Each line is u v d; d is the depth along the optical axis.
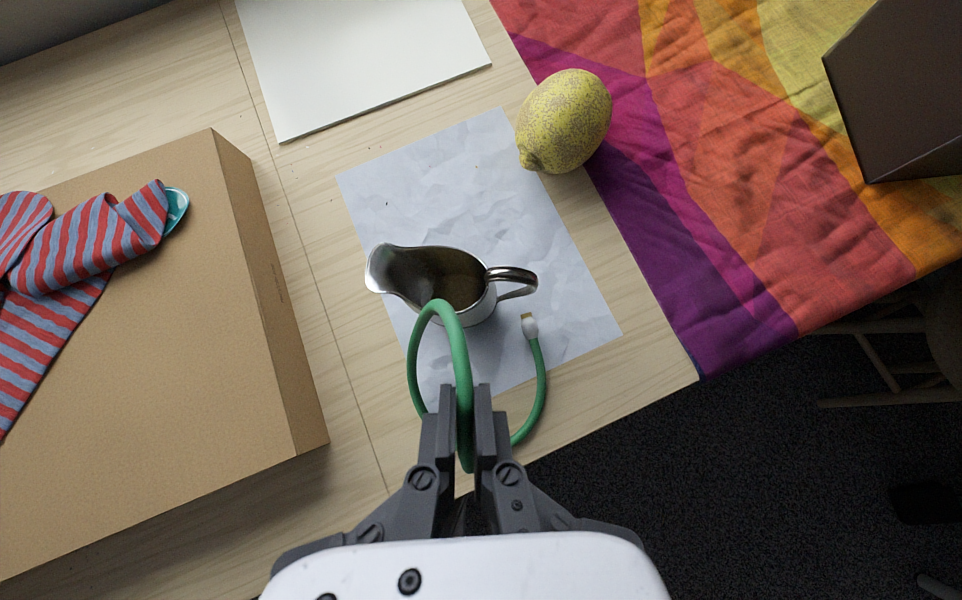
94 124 0.388
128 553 0.295
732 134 0.356
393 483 0.299
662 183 0.348
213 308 0.285
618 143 0.359
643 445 1.108
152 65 0.402
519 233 0.343
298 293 0.338
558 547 0.097
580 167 0.356
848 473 1.071
